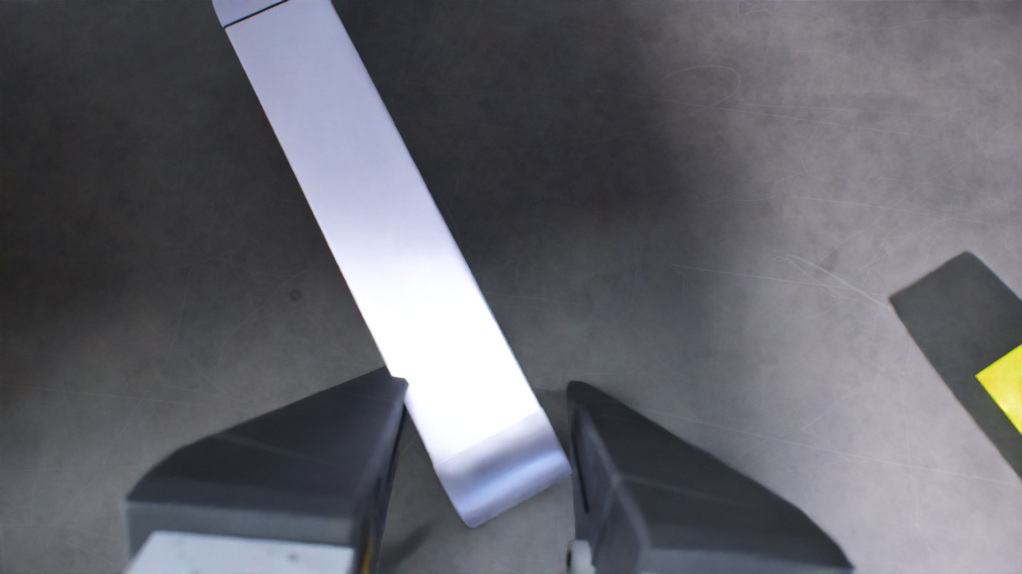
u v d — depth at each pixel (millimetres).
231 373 144
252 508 67
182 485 69
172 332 146
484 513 118
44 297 147
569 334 146
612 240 151
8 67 158
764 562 71
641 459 92
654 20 163
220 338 145
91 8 162
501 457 115
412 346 118
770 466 141
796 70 160
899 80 160
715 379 145
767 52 161
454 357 118
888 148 156
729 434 142
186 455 76
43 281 148
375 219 123
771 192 154
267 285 148
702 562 70
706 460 96
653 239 151
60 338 145
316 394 102
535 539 138
